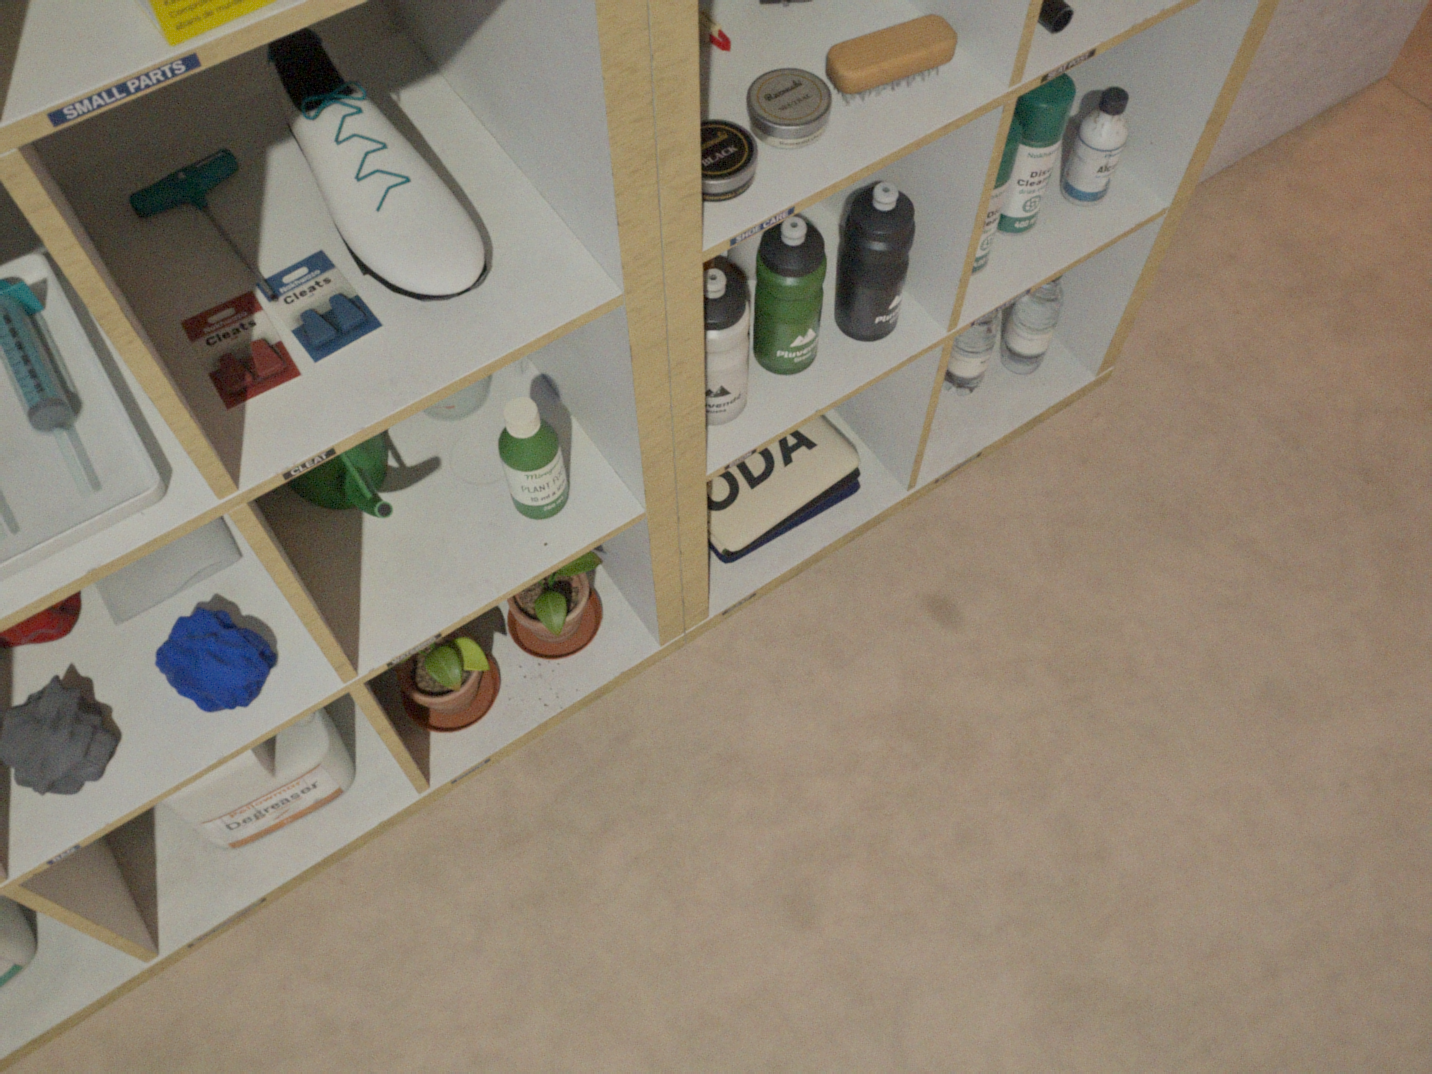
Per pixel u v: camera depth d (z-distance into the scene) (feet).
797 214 5.034
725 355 4.211
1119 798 5.176
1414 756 5.262
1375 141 7.005
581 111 2.942
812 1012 4.771
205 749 3.943
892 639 5.527
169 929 4.803
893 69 3.610
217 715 3.999
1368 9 6.433
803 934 4.912
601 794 5.187
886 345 4.713
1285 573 5.684
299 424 3.148
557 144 3.203
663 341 3.632
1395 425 6.076
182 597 4.203
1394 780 5.211
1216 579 5.669
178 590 4.210
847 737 5.306
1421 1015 4.763
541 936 4.909
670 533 4.600
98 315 2.431
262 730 3.974
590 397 4.219
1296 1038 4.724
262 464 3.091
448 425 4.540
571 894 4.988
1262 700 5.385
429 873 5.030
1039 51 3.809
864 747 5.285
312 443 3.120
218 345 3.265
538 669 5.325
